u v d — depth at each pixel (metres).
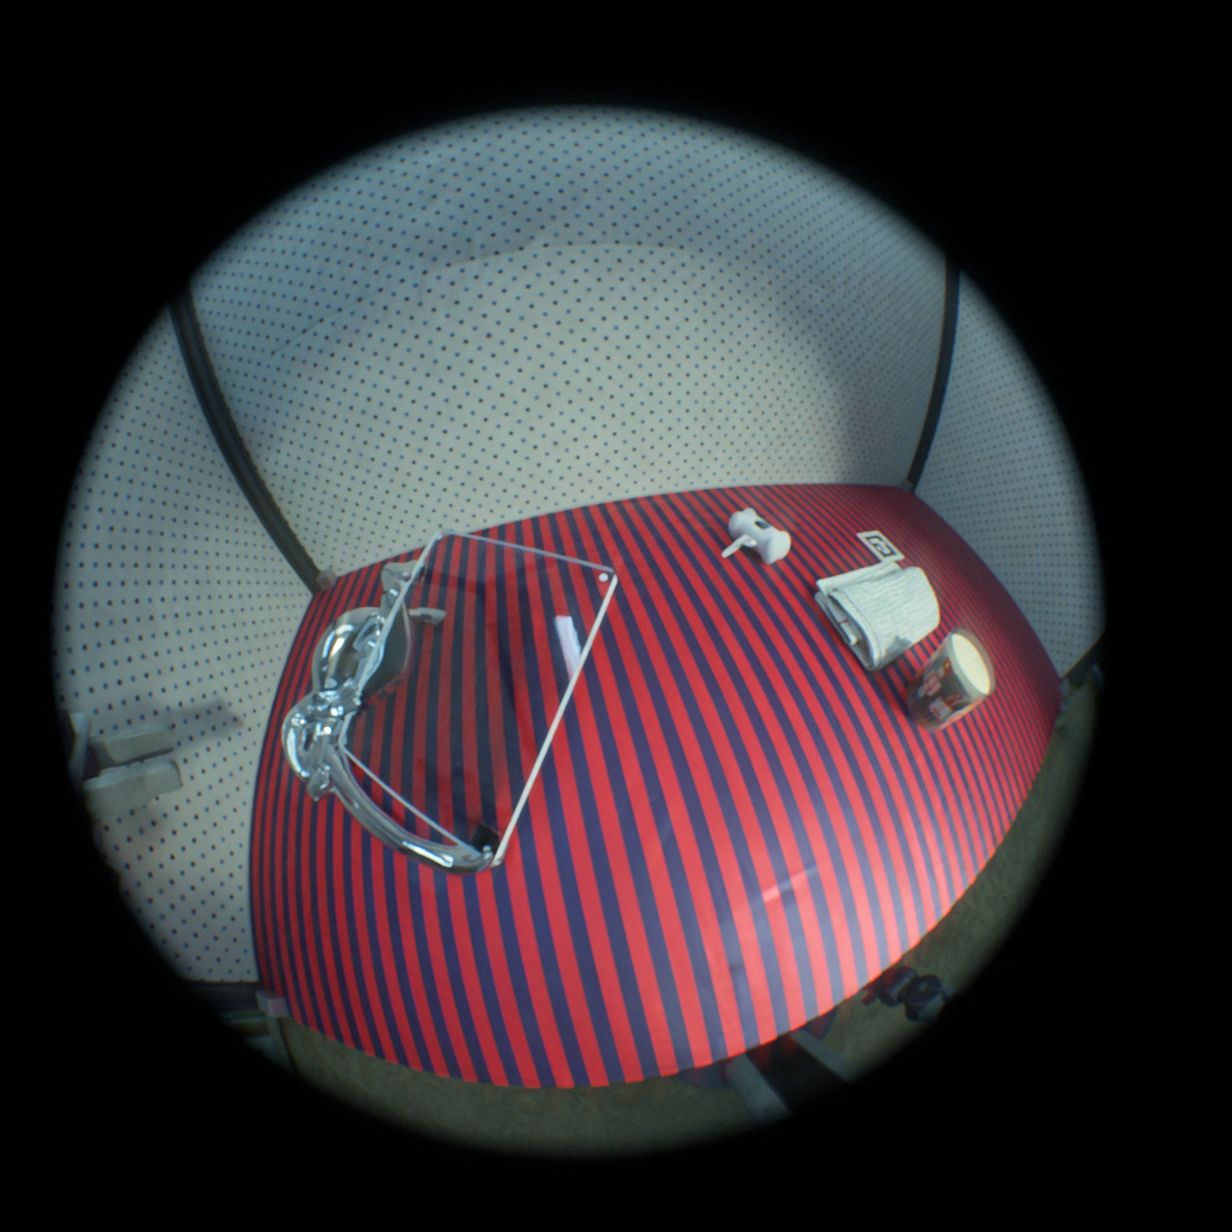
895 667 0.267
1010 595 0.274
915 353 0.245
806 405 0.396
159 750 0.085
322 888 0.192
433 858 0.200
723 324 0.296
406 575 0.298
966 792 0.150
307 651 0.398
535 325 0.287
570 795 0.252
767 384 0.371
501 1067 0.089
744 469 0.499
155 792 0.061
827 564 0.381
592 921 0.185
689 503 0.496
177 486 0.162
